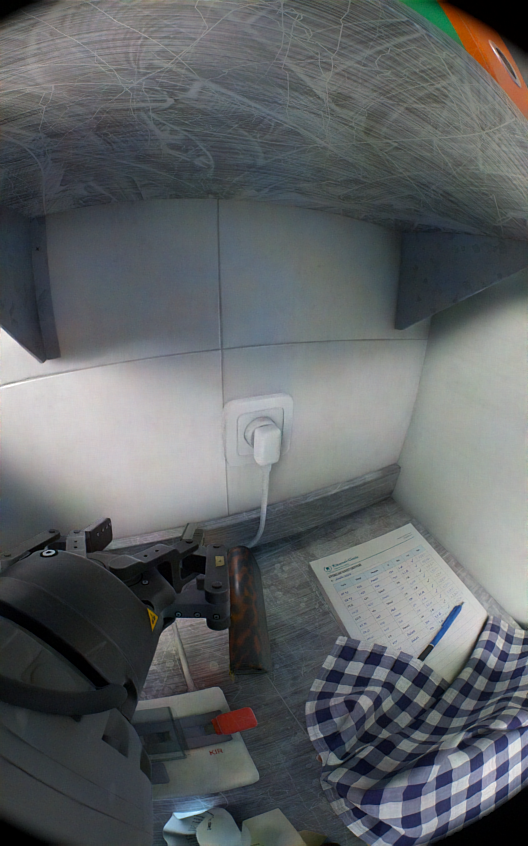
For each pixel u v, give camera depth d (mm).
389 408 413
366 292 309
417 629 255
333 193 178
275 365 314
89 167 106
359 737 142
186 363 280
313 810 79
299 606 325
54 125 55
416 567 341
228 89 55
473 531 328
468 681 160
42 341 215
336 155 107
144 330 251
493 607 254
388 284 313
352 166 118
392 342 357
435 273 257
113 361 254
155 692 218
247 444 338
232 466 357
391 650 234
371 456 450
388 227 267
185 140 95
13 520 284
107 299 227
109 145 86
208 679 239
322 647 269
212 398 306
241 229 235
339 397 366
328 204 213
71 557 94
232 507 391
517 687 108
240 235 238
